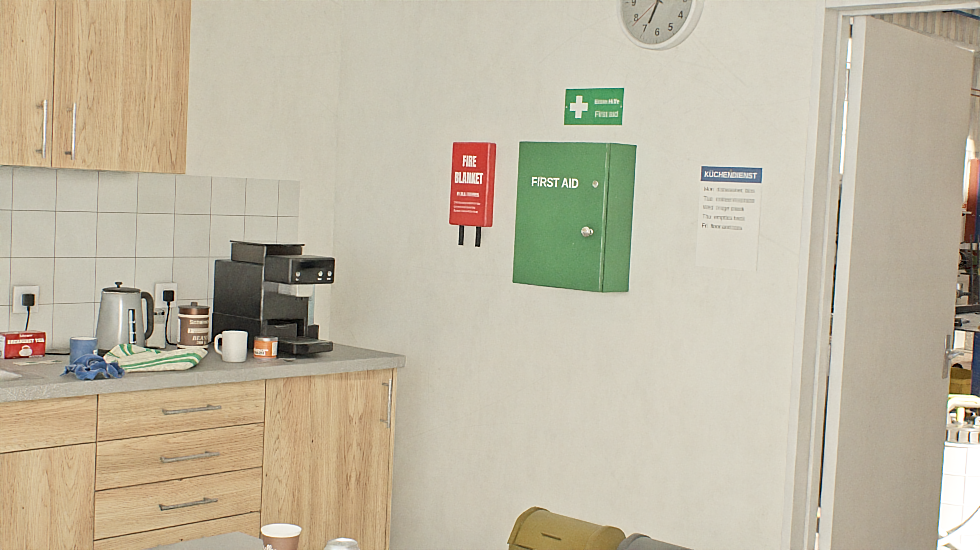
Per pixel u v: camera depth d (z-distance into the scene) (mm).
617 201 4103
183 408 4011
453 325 4712
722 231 3940
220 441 4122
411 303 4857
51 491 3712
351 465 4530
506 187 4529
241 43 4764
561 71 4356
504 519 4559
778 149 3812
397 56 4887
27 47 3819
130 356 3992
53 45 3878
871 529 4137
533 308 4455
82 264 4364
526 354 4479
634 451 4177
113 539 3870
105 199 4407
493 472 4591
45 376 3764
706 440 3994
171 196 4592
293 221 4992
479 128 4611
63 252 4311
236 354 4233
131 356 3992
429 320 4794
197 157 4667
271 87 4877
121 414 3856
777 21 3807
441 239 4746
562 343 4371
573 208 4137
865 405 4017
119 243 4458
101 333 4155
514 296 4512
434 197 4767
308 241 5063
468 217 4597
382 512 4655
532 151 4248
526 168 4267
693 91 4006
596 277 4079
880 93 3916
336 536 4506
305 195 5034
